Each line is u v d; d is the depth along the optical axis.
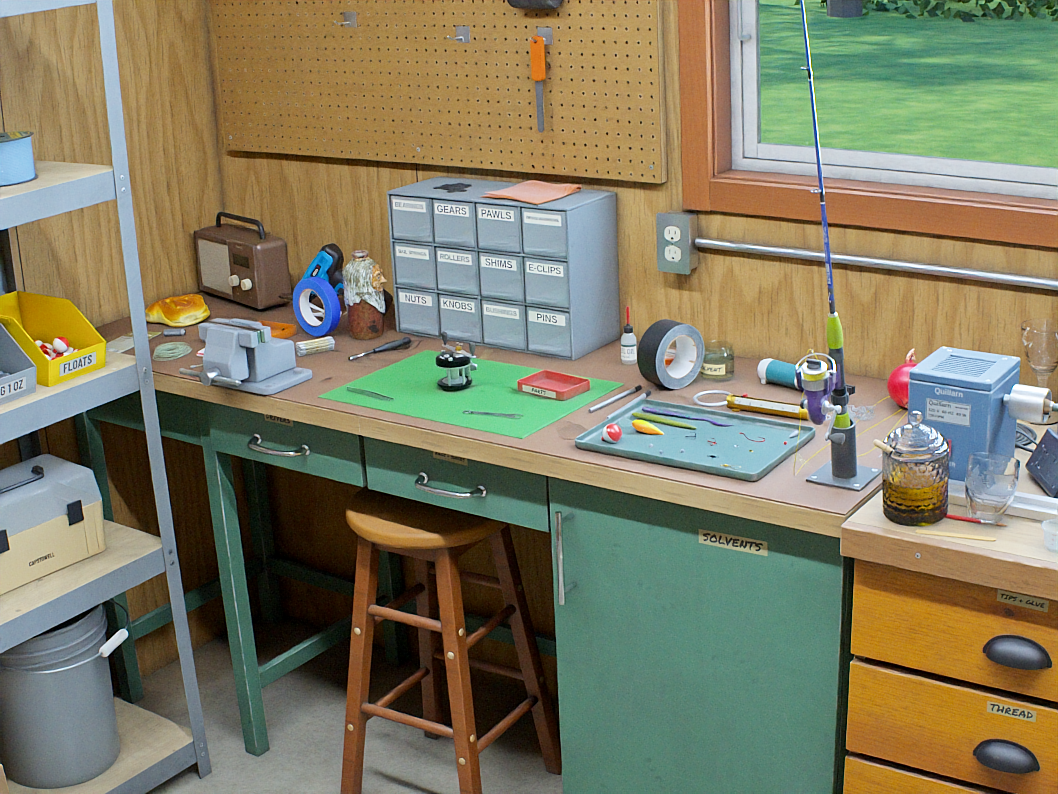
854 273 2.736
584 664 2.613
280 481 3.800
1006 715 2.116
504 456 2.537
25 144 2.700
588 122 2.936
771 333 2.872
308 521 3.784
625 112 2.882
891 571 2.160
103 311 3.372
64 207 2.692
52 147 3.179
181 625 3.092
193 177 3.534
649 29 2.801
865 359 2.774
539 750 3.275
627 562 2.492
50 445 3.301
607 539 2.502
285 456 2.847
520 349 3.015
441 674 3.615
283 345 2.896
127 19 3.288
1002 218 2.527
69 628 2.897
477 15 3.010
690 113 2.816
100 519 2.978
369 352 3.030
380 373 2.914
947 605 2.123
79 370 2.826
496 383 2.823
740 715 2.451
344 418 2.729
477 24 3.017
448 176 3.207
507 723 3.016
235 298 3.436
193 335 3.237
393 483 2.758
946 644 2.142
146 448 3.543
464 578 3.082
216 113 3.553
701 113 2.803
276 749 3.313
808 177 2.785
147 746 3.148
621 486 2.415
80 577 2.891
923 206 2.605
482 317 3.049
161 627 3.664
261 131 3.448
